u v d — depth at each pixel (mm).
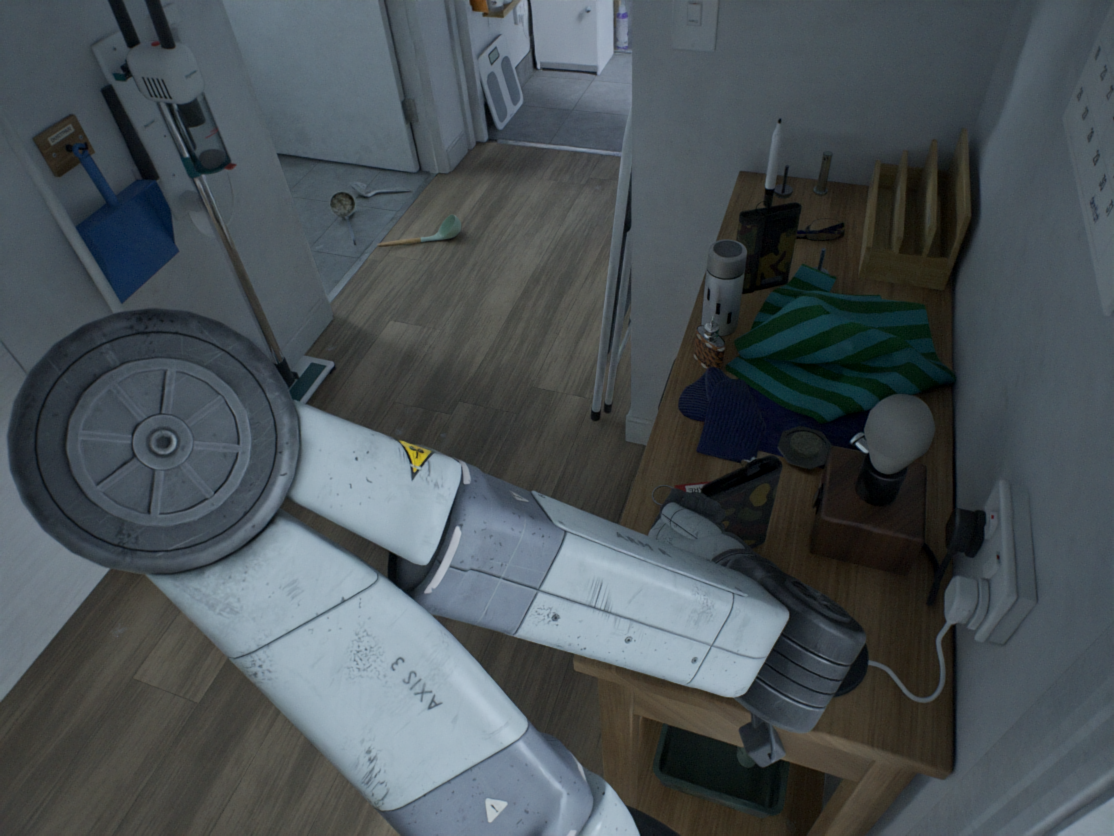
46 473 265
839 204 1247
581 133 3134
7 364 1432
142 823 1427
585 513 423
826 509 761
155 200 1624
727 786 1206
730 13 1181
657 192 1451
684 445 922
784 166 1329
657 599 397
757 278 1095
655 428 943
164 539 282
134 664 1651
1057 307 643
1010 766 499
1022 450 659
